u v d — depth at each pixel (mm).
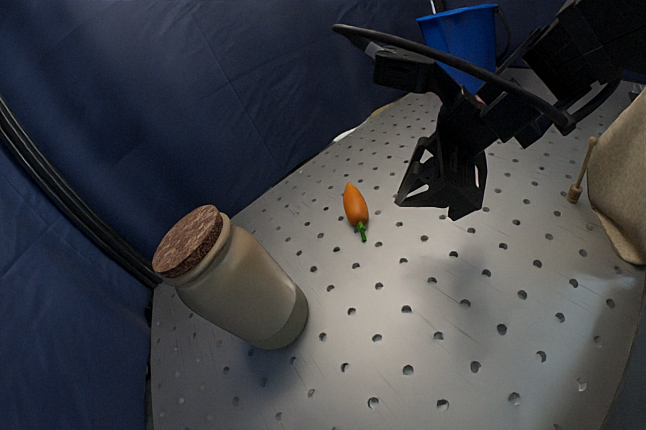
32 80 232
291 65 533
